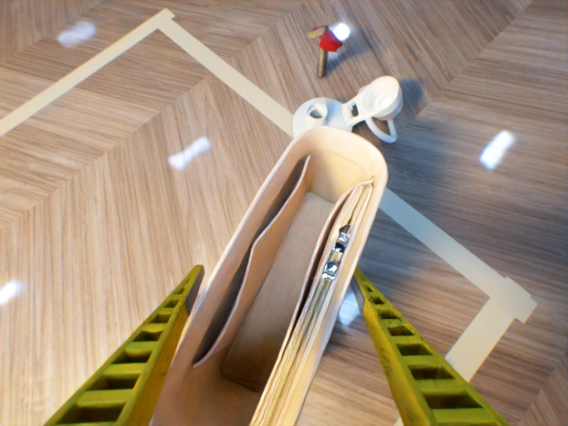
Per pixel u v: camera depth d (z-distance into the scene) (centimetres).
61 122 32.5
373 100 27.8
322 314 14.1
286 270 25.0
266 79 33.0
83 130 31.9
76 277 26.2
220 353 20.8
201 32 36.2
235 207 27.6
